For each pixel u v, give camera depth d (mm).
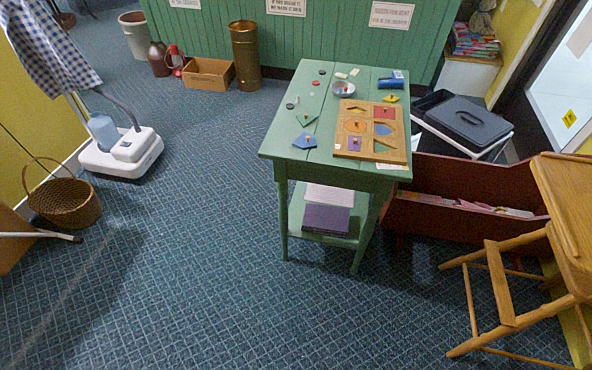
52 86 1512
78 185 1639
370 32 2176
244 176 1850
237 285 1391
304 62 1268
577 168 841
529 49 1950
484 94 2442
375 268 1455
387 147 904
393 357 1201
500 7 2475
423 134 1694
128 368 1167
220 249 1514
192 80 2453
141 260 1470
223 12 2304
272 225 1613
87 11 3542
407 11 2024
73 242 1532
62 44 1399
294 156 883
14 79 1446
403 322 1290
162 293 1363
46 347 1212
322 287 1389
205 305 1329
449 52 2332
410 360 1195
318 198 1425
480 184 1496
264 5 2201
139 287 1380
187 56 2654
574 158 852
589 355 1131
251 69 2347
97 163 1706
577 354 1182
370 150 882
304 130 965
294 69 2519
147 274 1422
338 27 2200
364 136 924
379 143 917
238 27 2278
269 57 2493
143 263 1459
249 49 2228
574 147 1388
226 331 1259
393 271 1445
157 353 1202
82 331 1253
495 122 1555
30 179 1606
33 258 1471
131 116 1682
